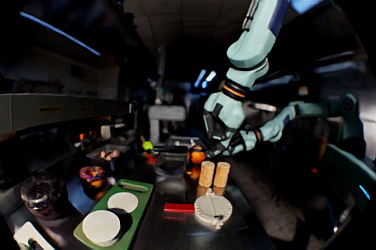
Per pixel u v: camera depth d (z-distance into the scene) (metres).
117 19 0.223
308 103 0.360
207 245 0.143
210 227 0.184
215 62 3.130
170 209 0.229
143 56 0.559
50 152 0.329
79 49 1.652
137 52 0.502
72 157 0.330
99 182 0.269
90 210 0.178
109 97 3.610
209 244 0.145
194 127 7.708
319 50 0.458
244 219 0.192
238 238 0.147
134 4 0.894
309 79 0.904
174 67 3.879
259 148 1.555
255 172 1.566
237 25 1.290
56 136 0.415
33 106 0.126
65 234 0.076
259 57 0.154
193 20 1.370
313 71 0.778
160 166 0.486
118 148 0.504
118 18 0.220
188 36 1.899
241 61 0.175
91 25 0.204
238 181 1.651
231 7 0.907
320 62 0.566
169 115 1.229
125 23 0.255
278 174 1.041
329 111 0.220
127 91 4.265
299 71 1.079
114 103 0.632
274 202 1.002
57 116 0.234
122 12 0.207
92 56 2.243
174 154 0.614
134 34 0.339
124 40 0.367
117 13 0.194
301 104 0.414
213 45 2.159
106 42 0.347
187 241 0.155
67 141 0.538
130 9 0.985
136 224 0.176
